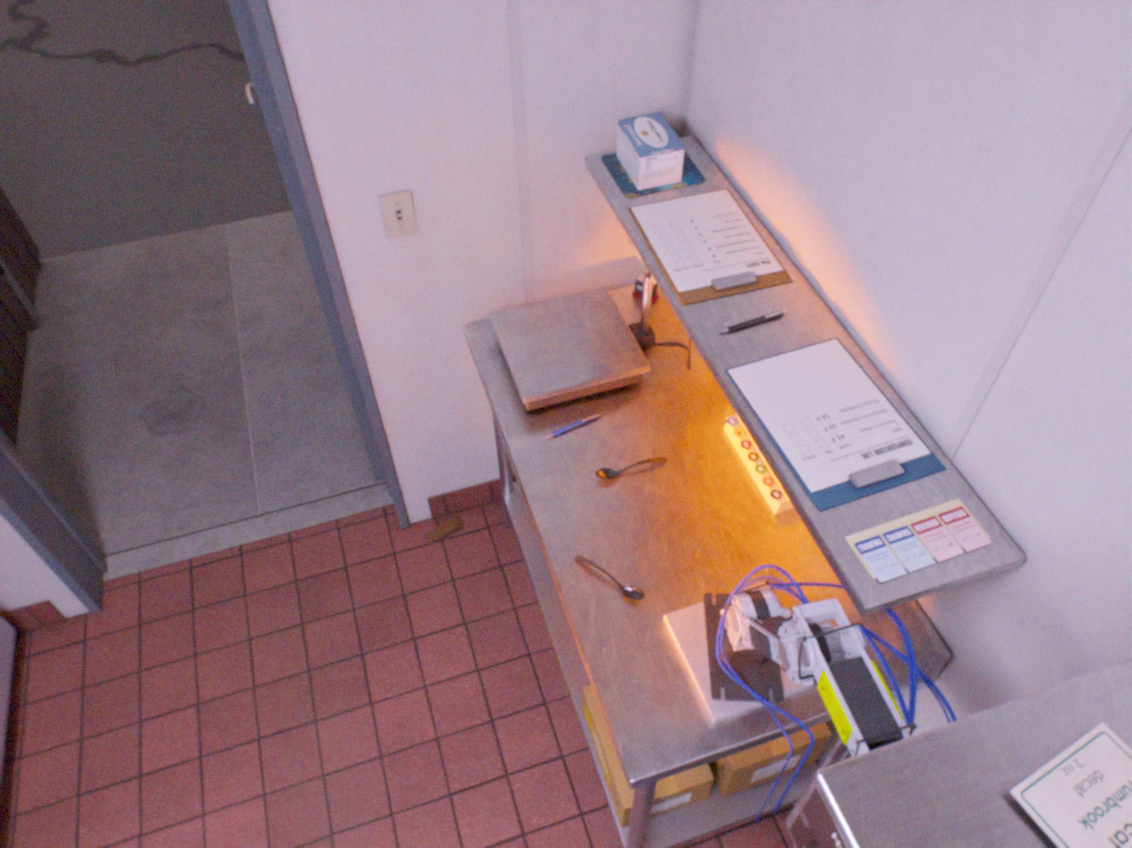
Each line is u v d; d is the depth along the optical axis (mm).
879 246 1410
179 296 3613
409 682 2498
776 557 1733
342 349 2479
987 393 1246
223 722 2432
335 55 1665
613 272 2312
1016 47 1045
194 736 2408
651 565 1726
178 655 2566
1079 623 1187
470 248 2104
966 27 1113
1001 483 1268
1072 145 1002
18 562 2410
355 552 2787
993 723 727
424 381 2389
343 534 2833
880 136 1337
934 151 1228
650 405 2003
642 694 1553
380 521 2864
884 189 1360
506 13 1710
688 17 1839
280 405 3205
